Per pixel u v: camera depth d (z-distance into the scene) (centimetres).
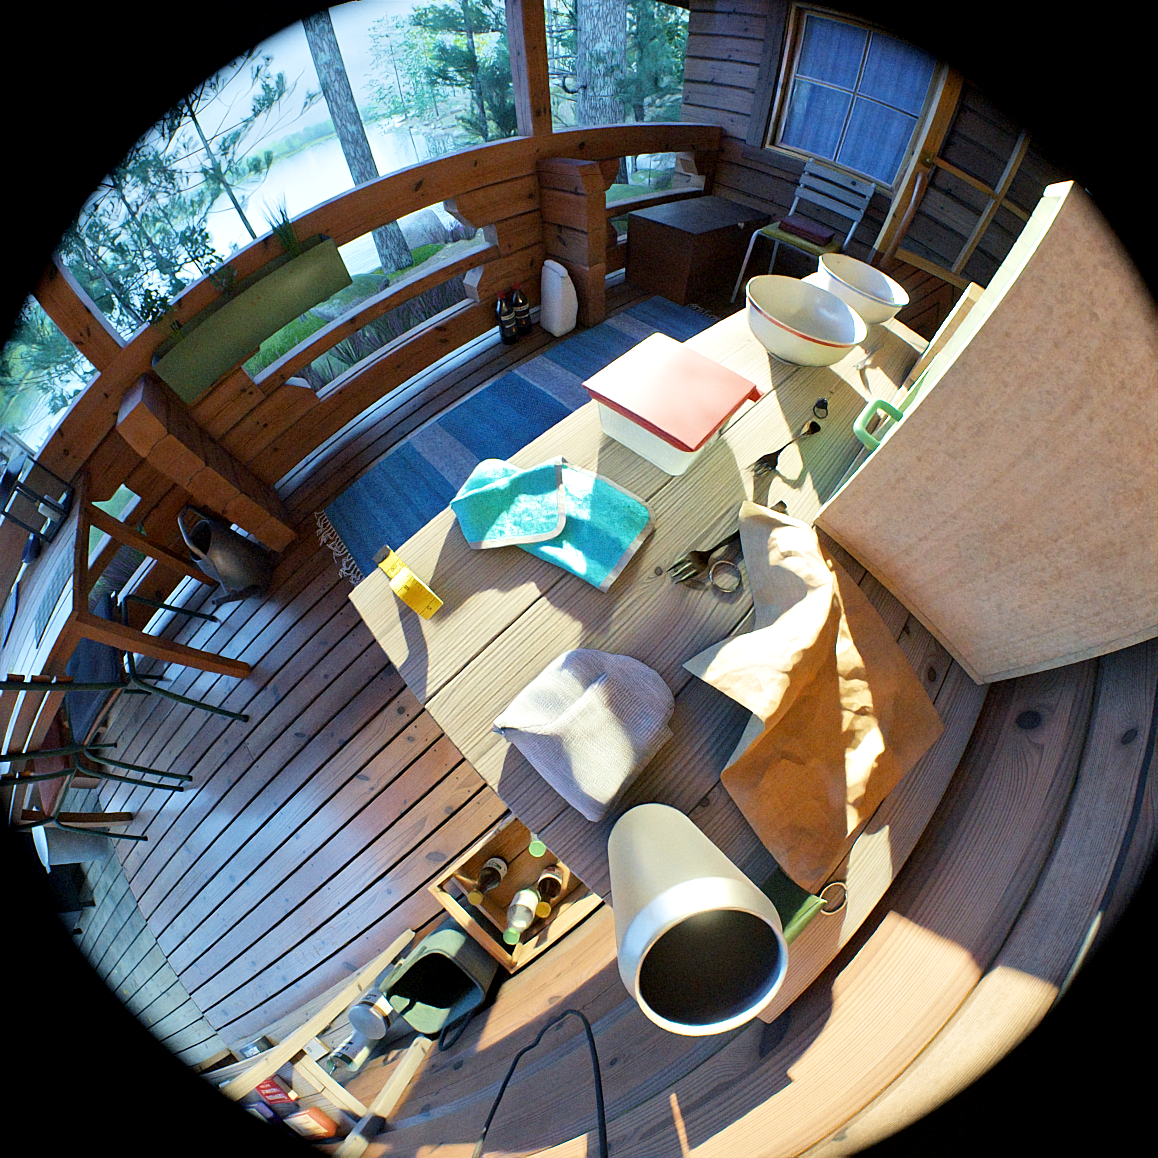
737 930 13.4
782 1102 10.5
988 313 11.4
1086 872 7.7
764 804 24.0
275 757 96.3
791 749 26.0
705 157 143.9
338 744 99.0
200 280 60.5
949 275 91.2
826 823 23.5
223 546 97.5
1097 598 13.1
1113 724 12.0
